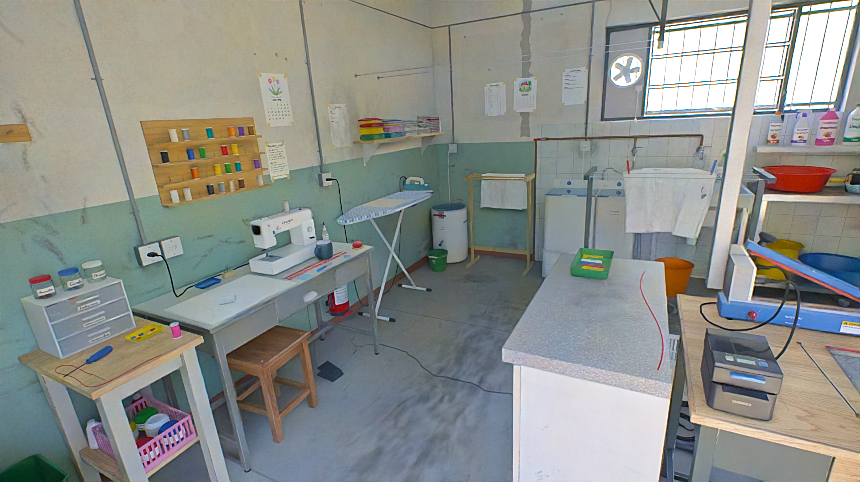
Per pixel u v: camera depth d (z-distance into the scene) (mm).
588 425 997
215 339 1621
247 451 1812
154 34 1820
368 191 3336
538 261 4184
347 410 2185
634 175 2174
